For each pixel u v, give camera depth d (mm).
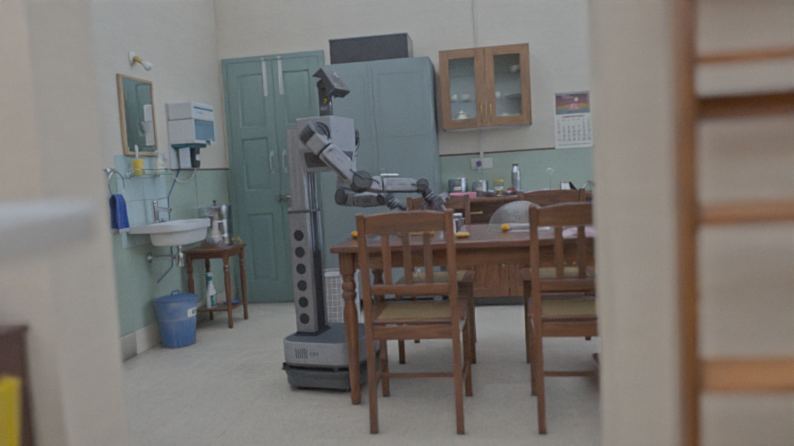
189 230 4181
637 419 1242
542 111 5219
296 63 5472
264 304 5619
